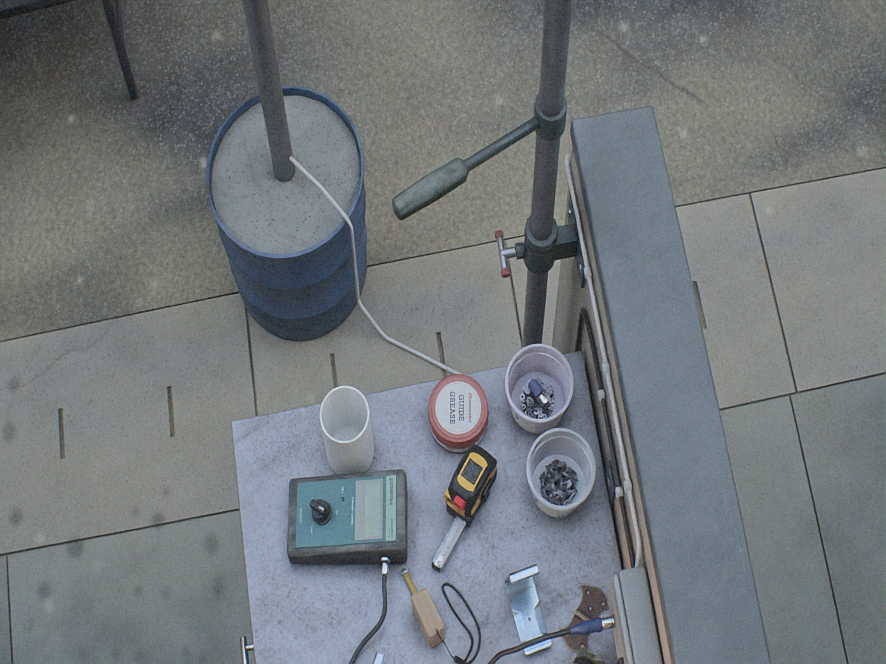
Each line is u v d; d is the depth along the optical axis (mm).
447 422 2055
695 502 1795
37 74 3245
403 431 2090
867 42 3259
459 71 3231
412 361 2984
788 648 2762
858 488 2876
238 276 2871
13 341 3007
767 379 2963
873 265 3054
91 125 3193
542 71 1711
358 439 1962
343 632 1986
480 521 2041
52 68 3250
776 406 2942
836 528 2847
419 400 2107
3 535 2854
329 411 2013
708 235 3082
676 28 3270
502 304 3028
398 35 3267
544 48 1672
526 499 2052
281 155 2675
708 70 3230
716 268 3054
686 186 3124
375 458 2076
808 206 3106
